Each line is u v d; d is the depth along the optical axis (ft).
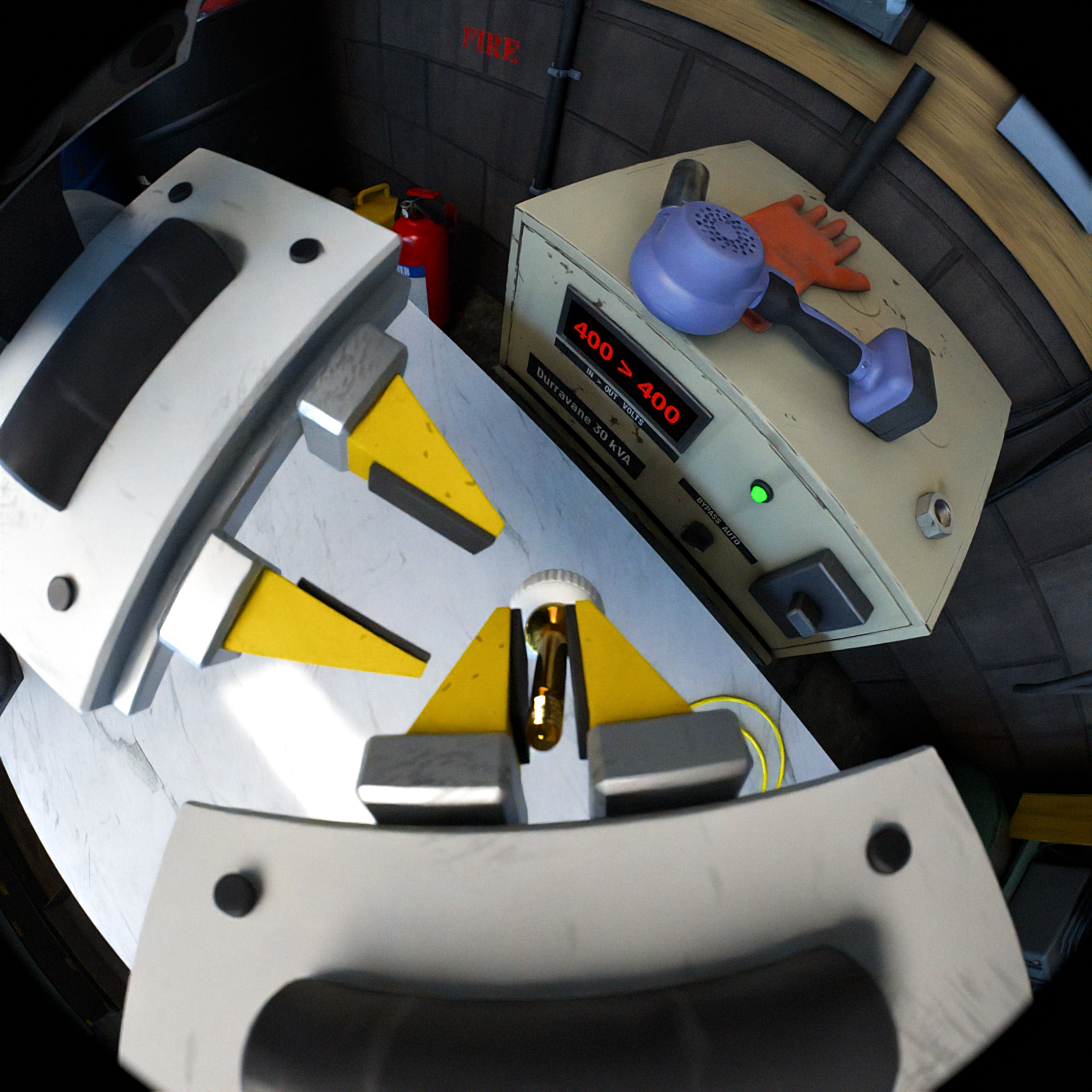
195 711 1.005
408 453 0.285
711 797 0.202
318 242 0.255
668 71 1.531
